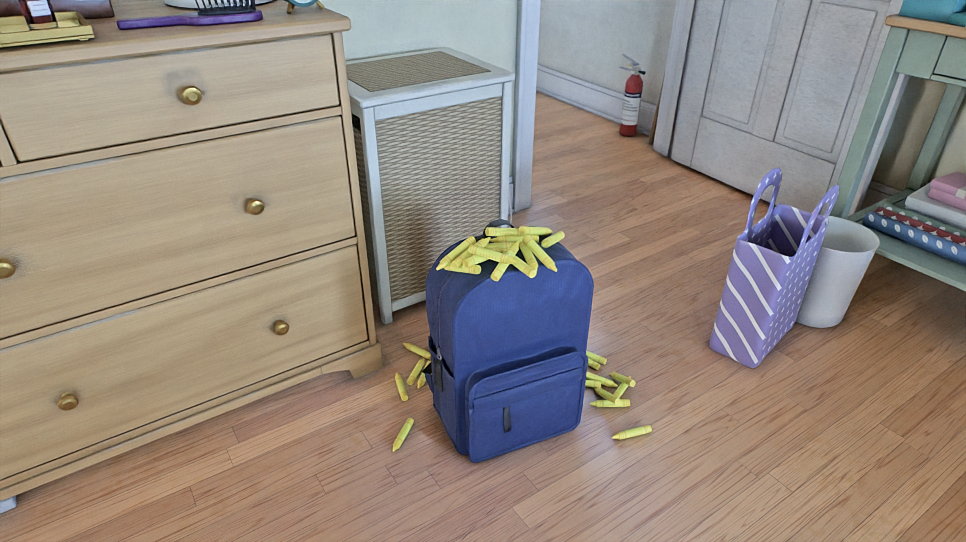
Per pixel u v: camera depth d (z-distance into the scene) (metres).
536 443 1.330
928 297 1.812
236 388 1.320
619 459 1.295
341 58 1.127
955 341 1.639
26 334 1.036
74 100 0.925
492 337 1.146
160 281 1.123
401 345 1.604
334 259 1.314
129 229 1.052
